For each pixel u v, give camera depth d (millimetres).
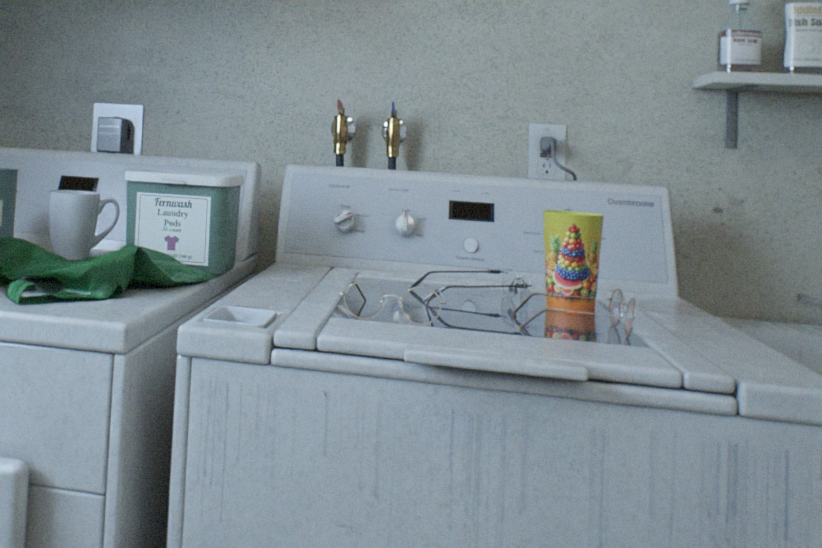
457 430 835
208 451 883
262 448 872
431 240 1419
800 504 772
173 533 886
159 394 998
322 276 1319
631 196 1397
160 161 1548
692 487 790
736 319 1468
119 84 1756
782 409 775
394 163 1583
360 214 1459
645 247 1358
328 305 1039
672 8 1550
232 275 1353
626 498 801
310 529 858
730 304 1501
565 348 870
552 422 818
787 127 1500
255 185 1505
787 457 776
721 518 784
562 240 1098
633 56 1558
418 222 1437
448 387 839
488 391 832
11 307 939
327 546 853
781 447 777
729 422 787
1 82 1810
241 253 1446
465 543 827
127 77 1753
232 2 1718
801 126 1496
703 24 1538
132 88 1750
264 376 876
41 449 899
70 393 896
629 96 1556
